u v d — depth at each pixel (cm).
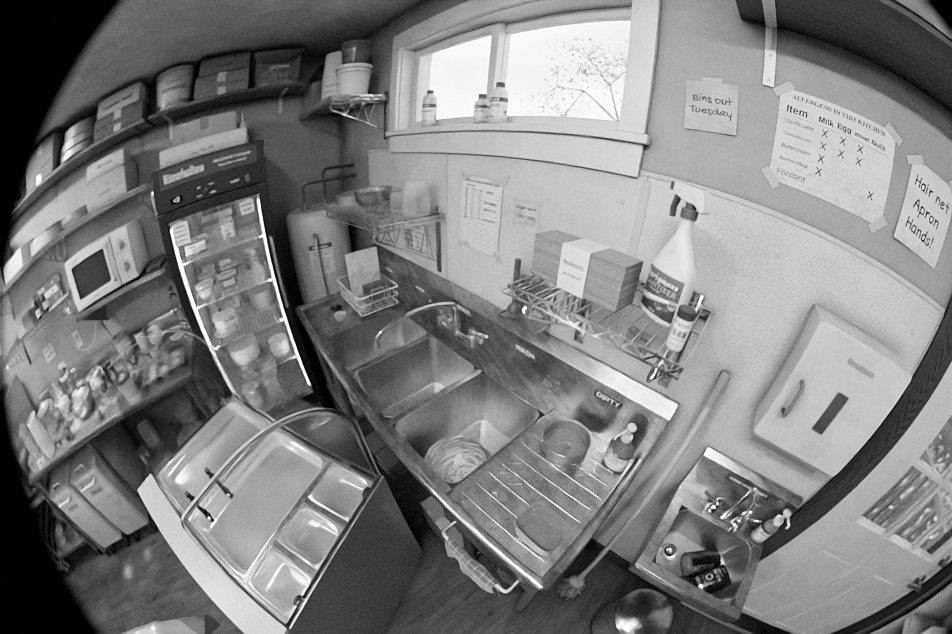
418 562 127.3
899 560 30.8
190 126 69.1
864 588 41.0
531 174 87.9
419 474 82.6
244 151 89.3
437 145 108.0
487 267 116.5
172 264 80.9
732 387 70.3
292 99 128.5
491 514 77.0
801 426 50.0
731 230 58.2
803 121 37.2
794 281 51.9
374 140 140.1
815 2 14.5
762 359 62.5
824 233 43.4
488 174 98.8
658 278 56.4
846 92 26.7
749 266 58.2
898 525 34.9
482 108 89.9
